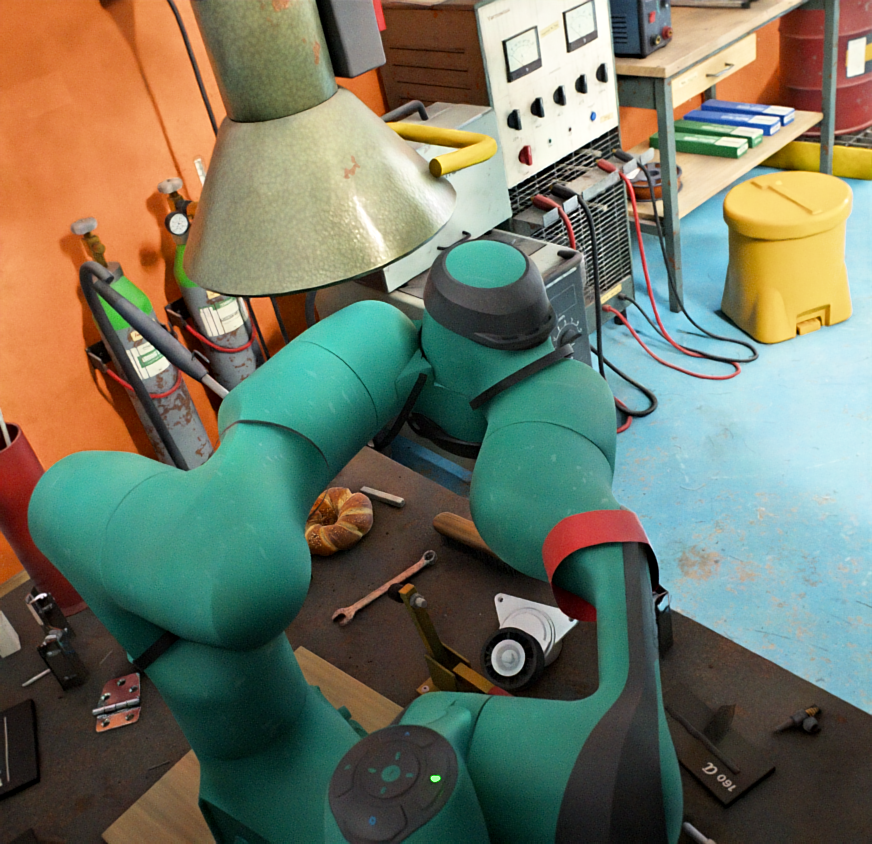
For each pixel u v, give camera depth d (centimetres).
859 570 207.2
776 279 272.7
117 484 67.8
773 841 77.5
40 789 97.1
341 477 130.0
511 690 92.1
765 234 264.7
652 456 252.8
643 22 264.4
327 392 75.2
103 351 234.1
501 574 108.6
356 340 78.8
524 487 68.2
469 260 77.2
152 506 64.9
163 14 218.8
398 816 45.6
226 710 73.4
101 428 241.1
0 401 221.4
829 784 80.5
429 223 83.9
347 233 80.3
